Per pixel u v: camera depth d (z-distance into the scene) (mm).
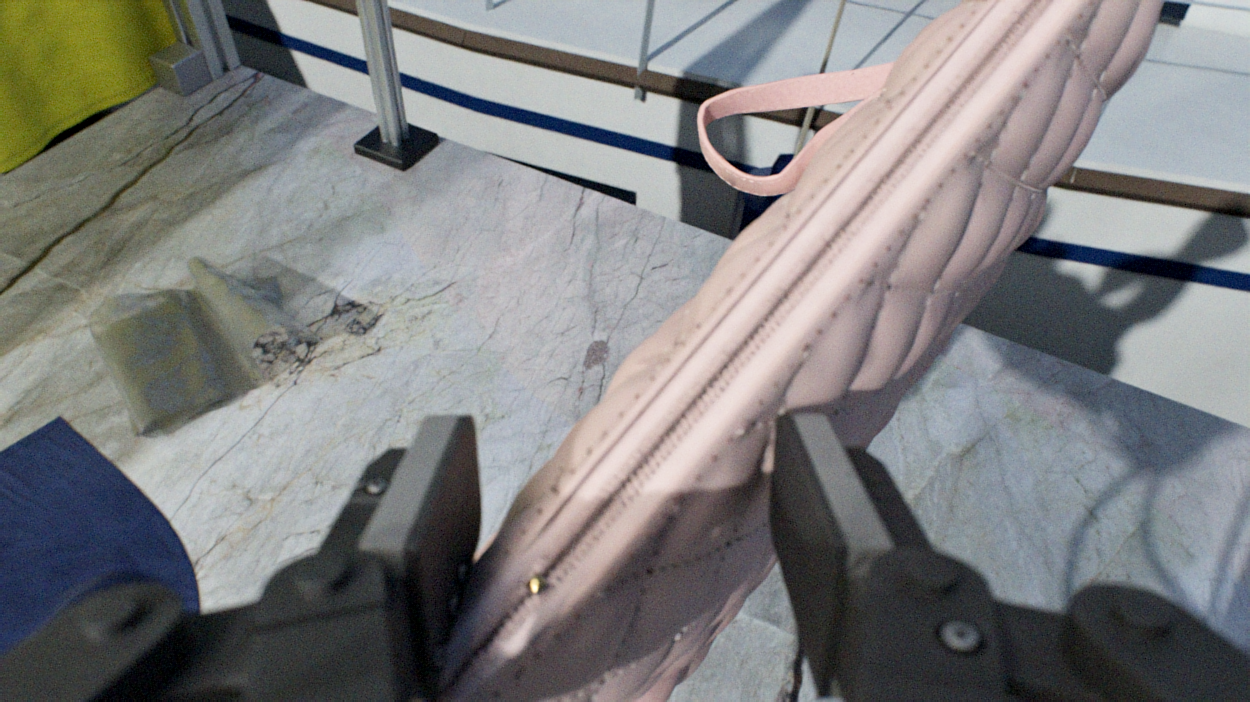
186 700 76
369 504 106
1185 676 70
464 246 726
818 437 114
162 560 512
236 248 707
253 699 63
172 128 819
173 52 847
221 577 508
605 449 115
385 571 91
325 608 79
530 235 740
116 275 677
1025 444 614
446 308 674
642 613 124
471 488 122
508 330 661
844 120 270
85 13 775
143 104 844
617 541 111
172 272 683
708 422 116
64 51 779
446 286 691
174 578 505
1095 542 561
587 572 110
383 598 81
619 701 141
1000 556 550
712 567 135
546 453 584
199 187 759
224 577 508
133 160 781
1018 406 639
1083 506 580
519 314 674
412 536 92
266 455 569
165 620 77
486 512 550
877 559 86
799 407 128
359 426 590
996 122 133
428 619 95
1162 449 618
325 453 573
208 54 860
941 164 128
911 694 62
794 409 128
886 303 135
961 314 200
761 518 139
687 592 129
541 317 673
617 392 126
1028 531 564
